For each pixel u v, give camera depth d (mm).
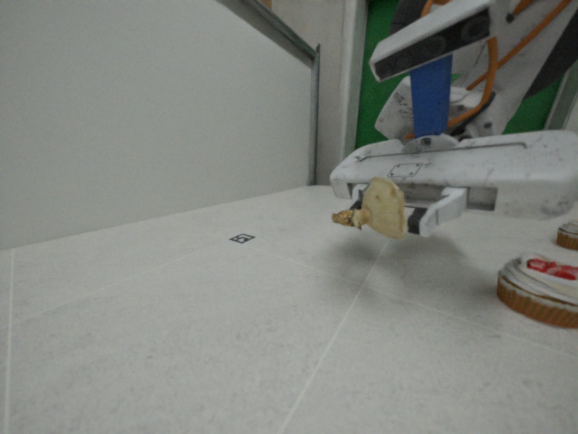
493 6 125
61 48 381
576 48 172
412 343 165
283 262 302
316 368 146
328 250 339
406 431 111
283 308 207
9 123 350
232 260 311
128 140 489
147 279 264
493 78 175
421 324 183
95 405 127
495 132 195
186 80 571
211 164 684
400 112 240
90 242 396
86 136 429
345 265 289
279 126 935
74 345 169
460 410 120
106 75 437
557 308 172
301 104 1044
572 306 165
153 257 327
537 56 182
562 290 169
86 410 124
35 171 383
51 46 371
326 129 1538
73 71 398
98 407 125
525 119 1059
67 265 306
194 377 142
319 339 170
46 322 195
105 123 450
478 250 328
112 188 481
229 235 419
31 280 268
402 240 374
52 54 374
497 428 112
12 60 341
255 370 146
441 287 235
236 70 696
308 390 132
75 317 200
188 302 219
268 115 863
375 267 282
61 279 268
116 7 431
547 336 168
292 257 317
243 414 120
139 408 124
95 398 130
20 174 369
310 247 352
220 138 694
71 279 268
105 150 458
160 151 550
